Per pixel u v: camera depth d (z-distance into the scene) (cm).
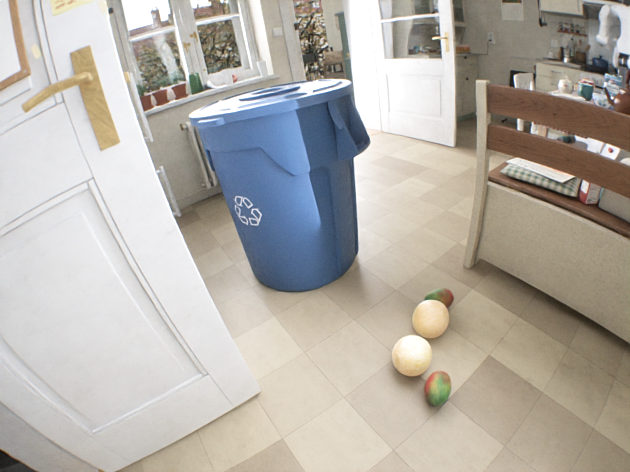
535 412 71.5
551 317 99.1
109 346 59.9
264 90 123.2
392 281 136.6
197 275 67.4
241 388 91.7
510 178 107.2
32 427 54.1
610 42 130.9
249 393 95.1
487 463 63.9
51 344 50.5
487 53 309.7
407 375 91.6
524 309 106.4
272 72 243.8
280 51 237.0
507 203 105.9
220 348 79.8
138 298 61.5
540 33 236.4
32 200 40.3
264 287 147.8
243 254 174.7
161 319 66.9
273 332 123.0
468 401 82.5
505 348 94.7
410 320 116.1
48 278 46.8
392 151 279.6
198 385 80.2
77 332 54.0
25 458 52.7
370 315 122.3
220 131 98.3
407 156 263.6
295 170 104.5
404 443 76.4
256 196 112.3
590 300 84.3
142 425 72.9
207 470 76.2
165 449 82.5
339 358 107.5
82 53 36.3
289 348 114.9
